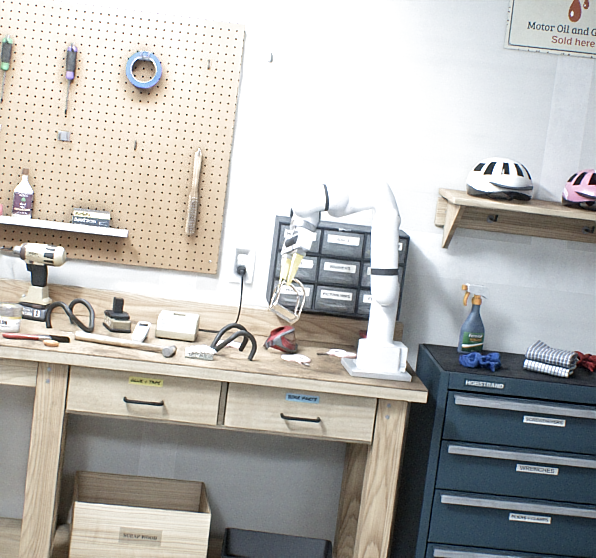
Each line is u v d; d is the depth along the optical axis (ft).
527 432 17.269
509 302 18.618
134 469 18.590
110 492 18.299
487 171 17.723
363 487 17.102
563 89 18.300
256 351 17.446
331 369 17.018
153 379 16.529
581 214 17.520
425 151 18.292
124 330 17.519
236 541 18.139
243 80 18.030
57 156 17.924
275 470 18.711
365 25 18.037
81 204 18.021
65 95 17.833
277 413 16.675
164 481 18.345
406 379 16.880
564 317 18.690
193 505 18.422
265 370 16.565
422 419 17.822
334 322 18.368
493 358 17.507
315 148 18.198
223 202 18.131
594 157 18.441
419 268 18.483
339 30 18.024
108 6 17.806
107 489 18.290
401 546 18.229
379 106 18.180
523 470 17.326
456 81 18.201
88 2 17.784
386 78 18.140
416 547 17.380
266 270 18.361
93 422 18.476
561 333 18.716
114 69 17.830
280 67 18.038
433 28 18.096
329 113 18.152
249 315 18.287
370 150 18.246
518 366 17.837
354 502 18.462
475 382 17.153
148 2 17.830
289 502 18.779
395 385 16.639
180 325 17.490
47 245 17.527
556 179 18.446
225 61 17.903
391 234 16.504
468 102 18.245
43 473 16.611
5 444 18.440
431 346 18.353
